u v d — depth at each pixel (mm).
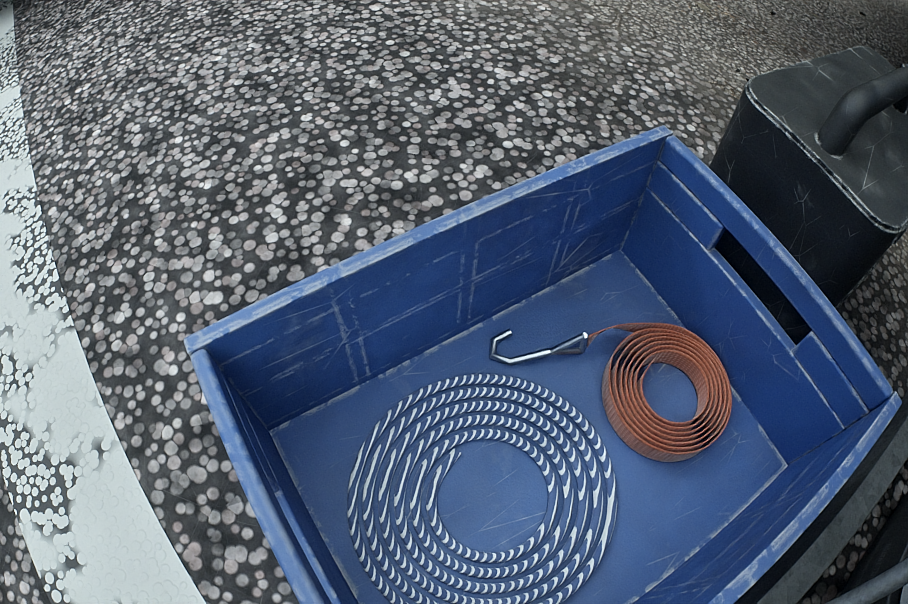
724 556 310
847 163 314
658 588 364
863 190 300
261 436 384
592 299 519
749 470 427
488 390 465
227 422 296
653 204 469
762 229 366
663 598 322
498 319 508
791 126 329
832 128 307
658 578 386
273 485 323
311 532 364
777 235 384
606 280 529
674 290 495
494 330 503
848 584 306
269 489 290
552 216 422
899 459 375
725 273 422
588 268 537
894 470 370
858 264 324
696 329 488
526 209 395
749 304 408
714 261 428
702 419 454
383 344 441
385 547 407
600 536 407
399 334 442
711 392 443
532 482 432
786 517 276
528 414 454
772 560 247
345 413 463
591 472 429
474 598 380
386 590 382
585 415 460
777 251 358
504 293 484
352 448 448
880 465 374
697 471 430
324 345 396
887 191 302
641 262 525
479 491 429
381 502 418
